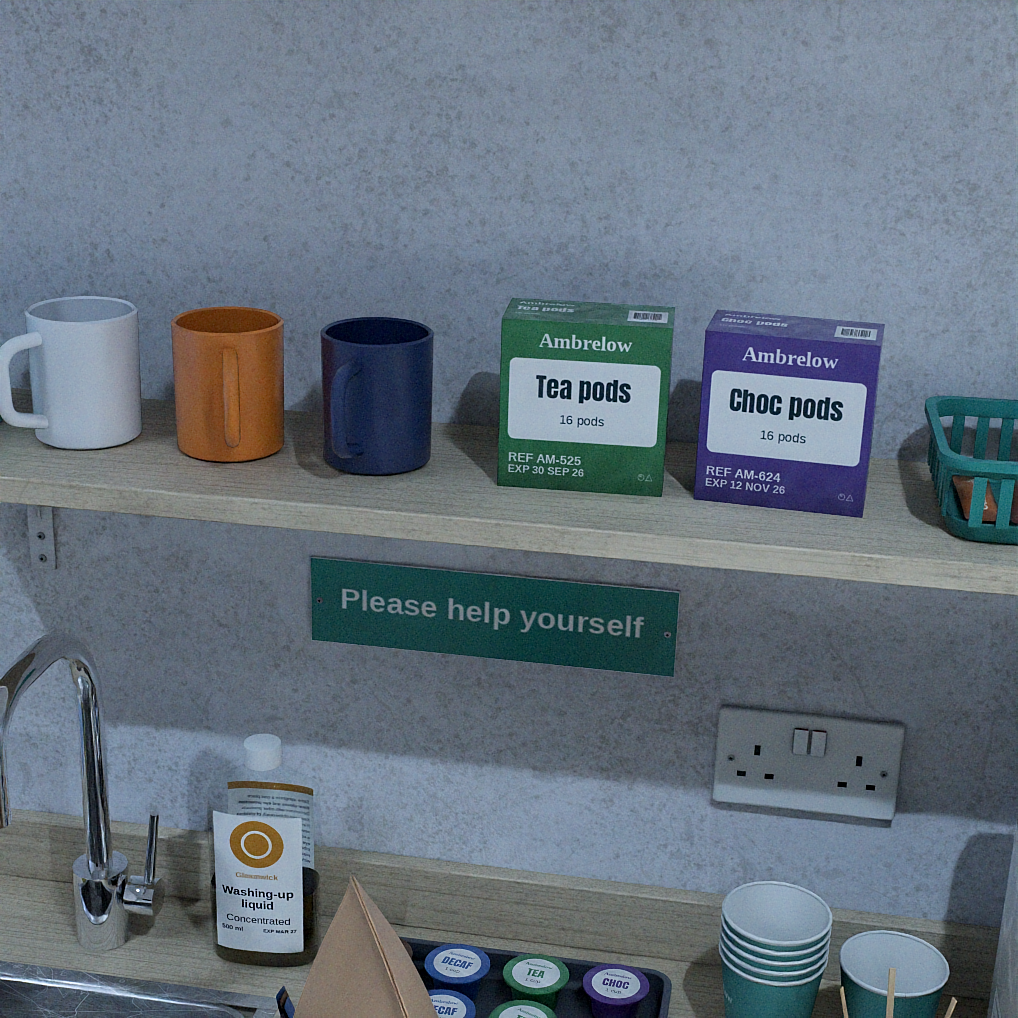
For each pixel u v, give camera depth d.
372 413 1.194
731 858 1.428
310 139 1.279
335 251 1.306
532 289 1.289
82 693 1.364
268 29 1.256
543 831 1.450
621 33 1.213
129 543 1.424
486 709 1.419
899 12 1.177
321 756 1.463
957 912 1.408
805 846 1.412
